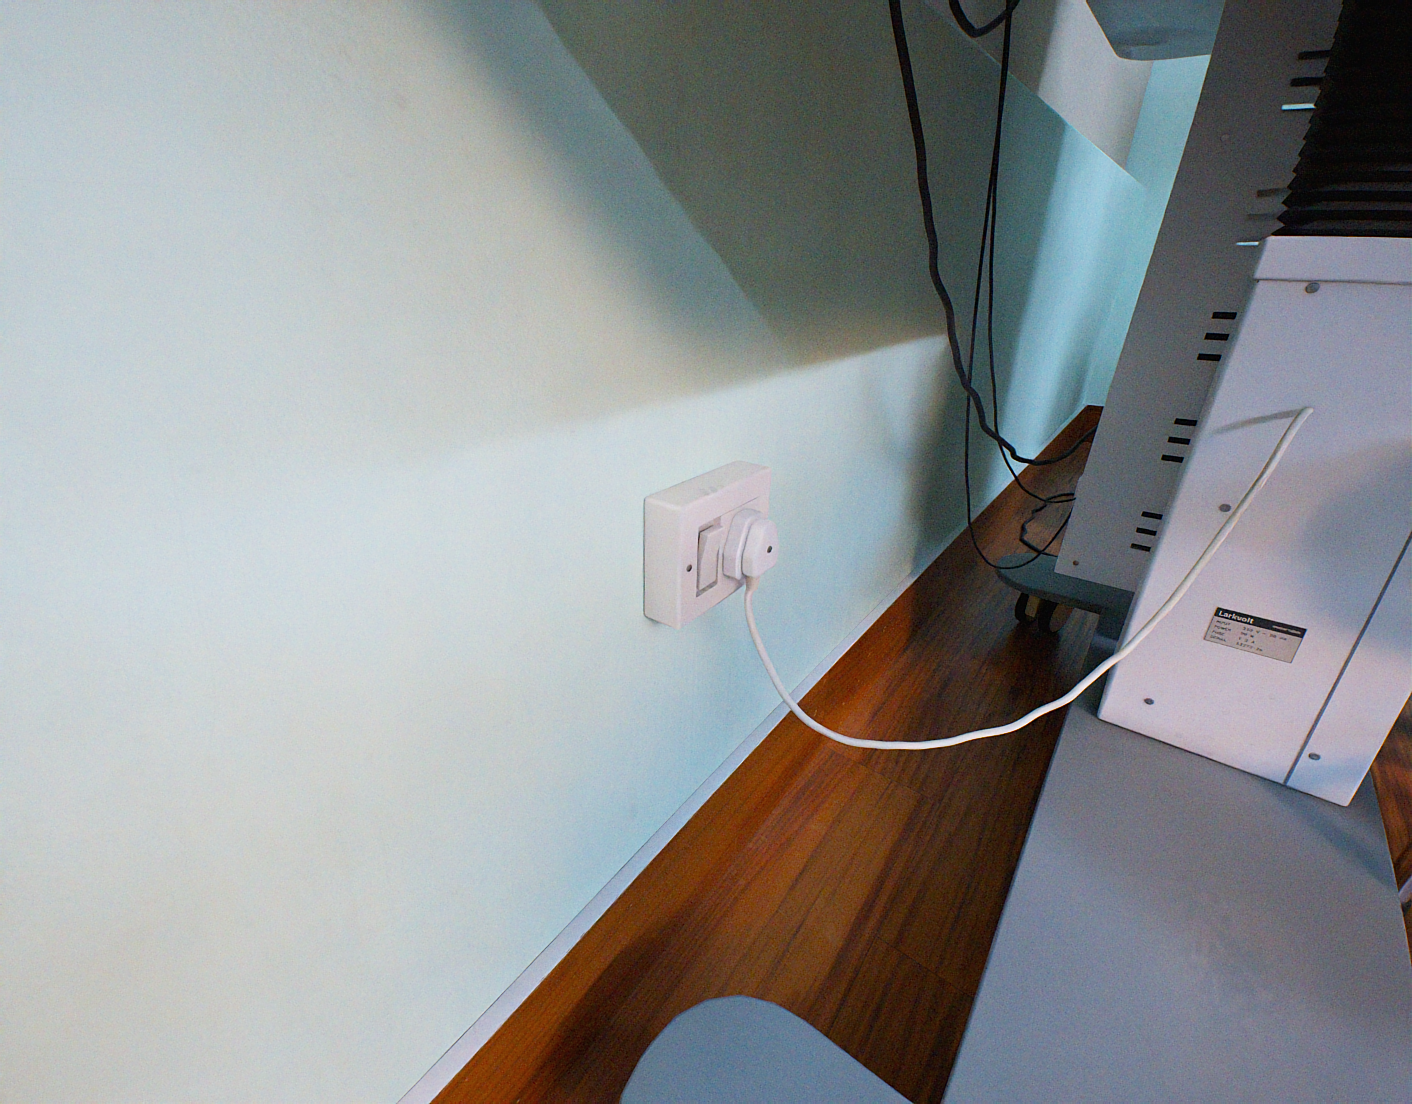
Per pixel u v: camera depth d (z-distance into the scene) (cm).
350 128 21.8
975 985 54.4
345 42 21.1
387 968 32.9
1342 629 55.2
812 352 52.4
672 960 55.4
